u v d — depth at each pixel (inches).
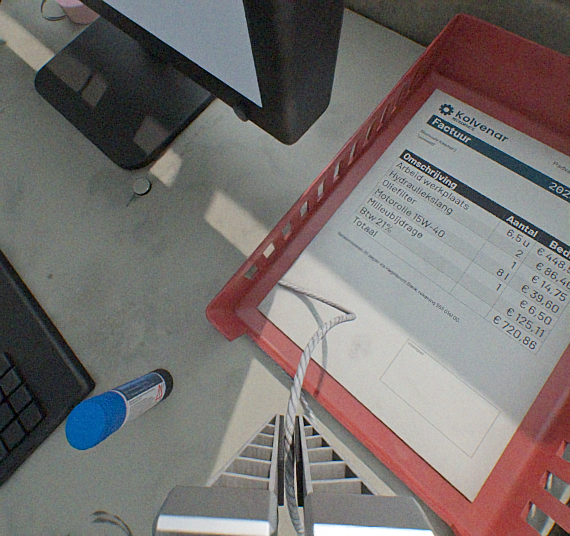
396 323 9.53
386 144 11.47
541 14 9.53
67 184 12.88
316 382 9.39
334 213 10.84
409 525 2.29
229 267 10.96
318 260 10.41
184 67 7.77
